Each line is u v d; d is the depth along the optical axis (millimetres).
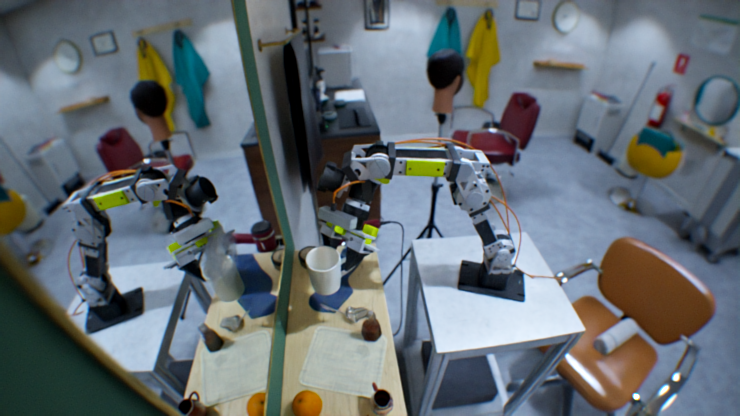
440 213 2621
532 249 1037
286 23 1380
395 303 1895
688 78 2276
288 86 1033
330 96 2531
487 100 3570
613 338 1031
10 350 121
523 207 2651
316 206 2285
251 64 703
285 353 789
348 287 969
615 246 1168
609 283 1219
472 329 801
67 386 156
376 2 2850
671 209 2542
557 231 2368
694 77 2210
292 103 1103
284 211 1007
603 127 3319
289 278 981
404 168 663
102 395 186
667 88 2463
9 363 119
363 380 723
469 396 1178
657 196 2735
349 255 708
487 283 886
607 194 2786
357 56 3184
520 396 1060
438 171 660
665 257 1005
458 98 3583
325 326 854
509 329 791
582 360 1056
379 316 881
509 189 2895
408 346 1495
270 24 1016
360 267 1041
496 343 760
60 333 161
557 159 3406
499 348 773
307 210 1750
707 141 2198
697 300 880
